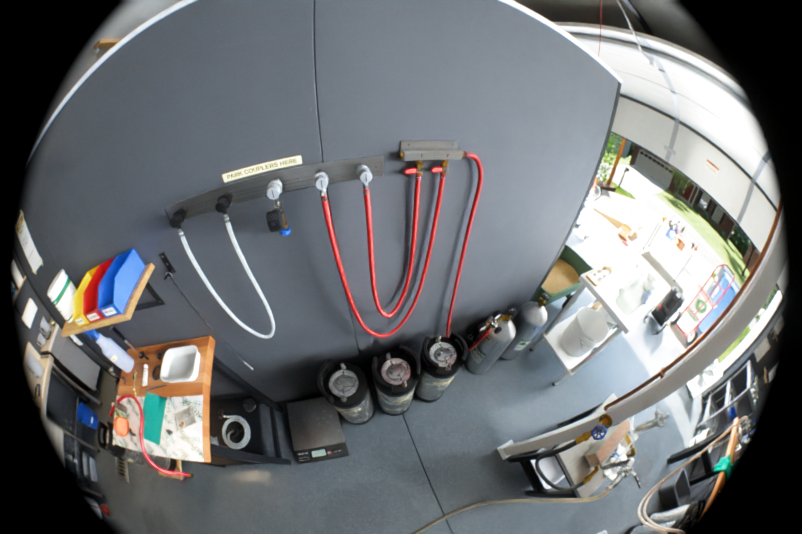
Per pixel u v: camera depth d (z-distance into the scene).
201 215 0.446
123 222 0.323
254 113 0.356
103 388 0.816
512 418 1.286
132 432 0.309
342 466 1.064
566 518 0.649
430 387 1.171
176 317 0.599
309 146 0.455
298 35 0.273
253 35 0.234
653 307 1.782
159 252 0.438
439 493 0.952
